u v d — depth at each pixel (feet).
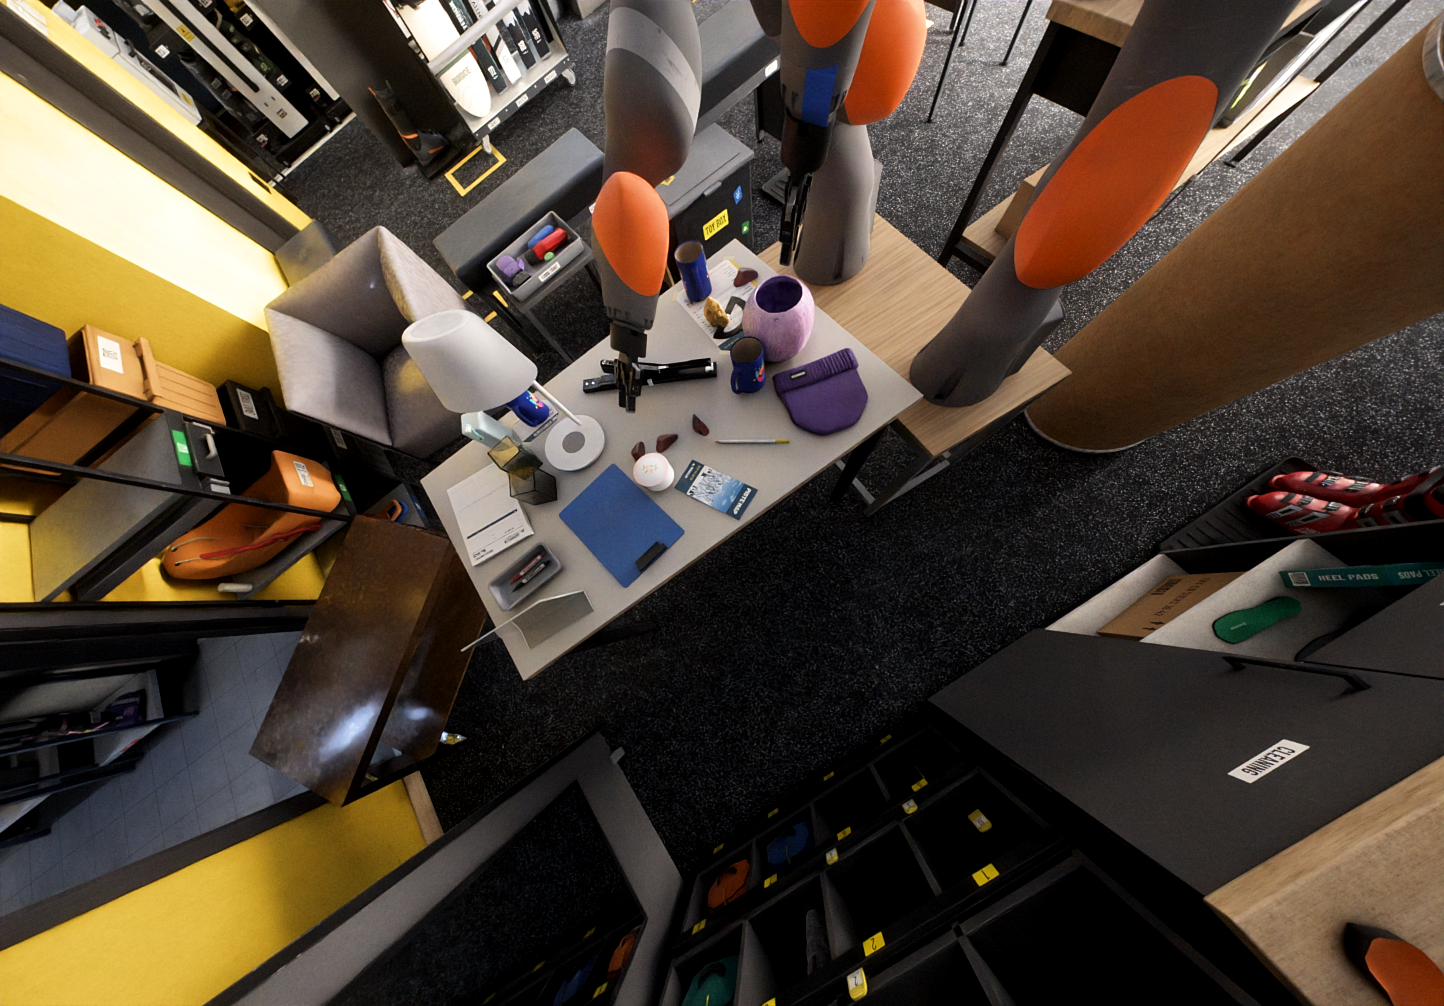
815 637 4.376
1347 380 3.792
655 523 2.449
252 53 7.997
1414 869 1.115
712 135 4.675
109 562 3.601
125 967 2.705
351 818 4.243
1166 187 1.214
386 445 4.508
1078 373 3.580
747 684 4.431
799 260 2.926
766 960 2.688
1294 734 1.536
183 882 3.119
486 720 5.058
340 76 6.761
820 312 2.519
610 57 1.283
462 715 5.151
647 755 4.510
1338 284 2.082
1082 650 2.879
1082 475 4.128
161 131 5.505
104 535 3.406
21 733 5.630
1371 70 4.348
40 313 3.437
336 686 3.933
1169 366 2.921
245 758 5.797
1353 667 1.624
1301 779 1.396
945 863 2.630
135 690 6.026
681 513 2.434
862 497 4.208
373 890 2.016
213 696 6.204
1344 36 4.492
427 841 4.652
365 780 4.553
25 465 2.610
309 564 5.821
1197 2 0.924
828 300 2.929
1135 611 3.355
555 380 2.894
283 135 9.681
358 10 6.331
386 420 4.494
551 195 4.554
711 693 4.499
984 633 4.018
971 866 2.596
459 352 1.569
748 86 4.758
